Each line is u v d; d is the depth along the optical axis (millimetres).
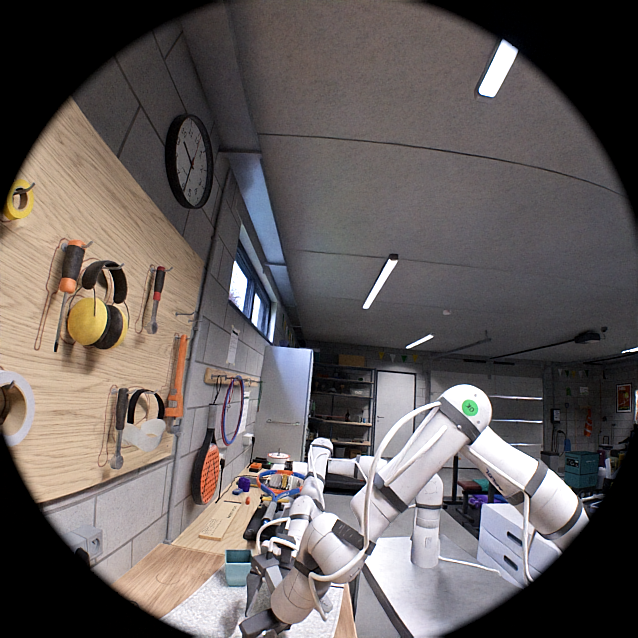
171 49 746
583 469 4035
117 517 731
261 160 1332
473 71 953
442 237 2148
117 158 618
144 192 745
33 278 444
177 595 694
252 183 1465
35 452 451
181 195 925
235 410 1939
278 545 637
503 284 2842
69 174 489
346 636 613
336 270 2931
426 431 472
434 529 944
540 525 408
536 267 2403
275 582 490
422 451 418
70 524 541
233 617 643
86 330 520
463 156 1382
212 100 998
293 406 2655
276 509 1221
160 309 897
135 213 720
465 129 1225
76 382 569
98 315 534
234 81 920
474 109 1117
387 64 989
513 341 5283
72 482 548
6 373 353
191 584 763
